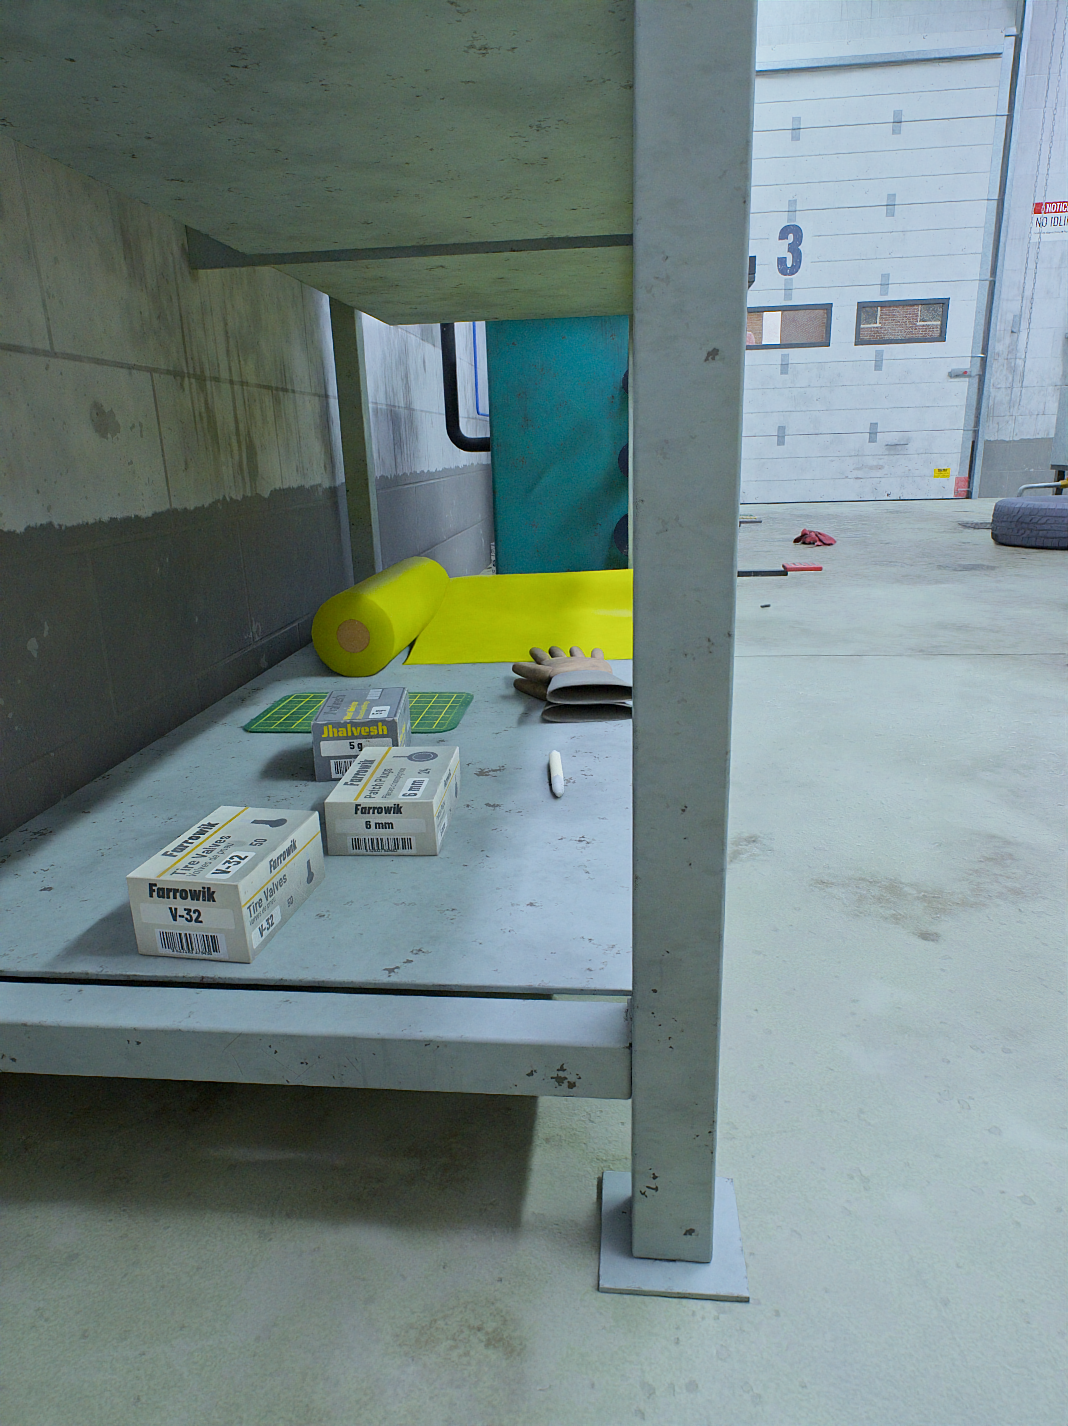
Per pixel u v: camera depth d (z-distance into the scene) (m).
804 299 6.508
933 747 1.453
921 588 2.949
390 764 0.817
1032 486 4.741
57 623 0.934
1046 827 1.148
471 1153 0.647
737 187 0.377
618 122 0.653
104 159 0.699
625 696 1.103
